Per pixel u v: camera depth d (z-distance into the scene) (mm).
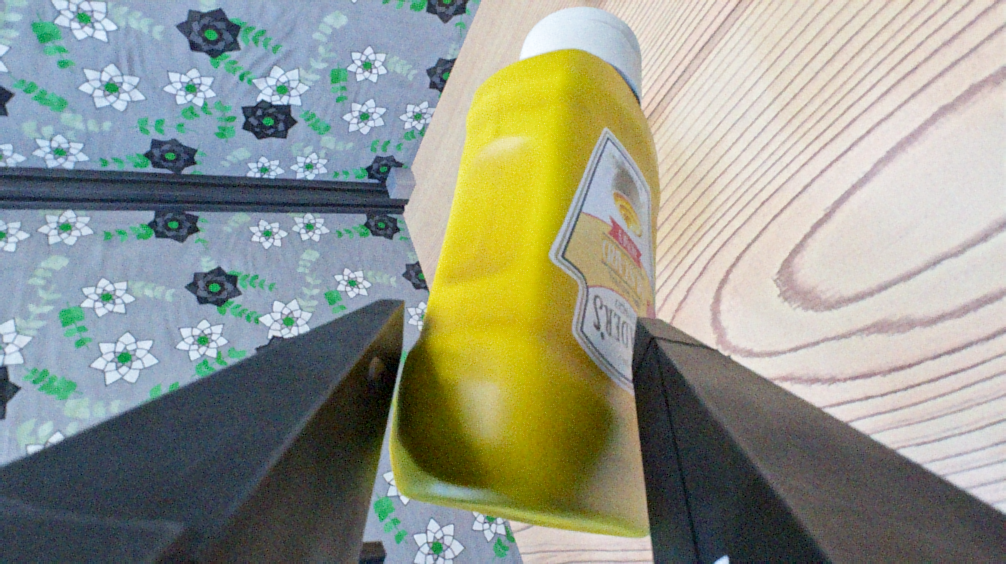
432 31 686
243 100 669
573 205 113
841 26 322
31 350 554
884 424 313
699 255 418
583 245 112
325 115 735
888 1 300
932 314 290
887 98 303
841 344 332
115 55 565
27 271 598
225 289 694
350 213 867
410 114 789
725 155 395
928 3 284
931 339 291
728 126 391
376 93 735
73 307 598
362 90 723
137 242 678
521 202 113
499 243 110
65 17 517
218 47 600
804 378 352
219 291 689
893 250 305
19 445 502
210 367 627
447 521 643
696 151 416
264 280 728
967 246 275
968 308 276
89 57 557
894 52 299
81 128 619
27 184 618
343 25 634
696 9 409
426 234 846
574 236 111
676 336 97
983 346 271
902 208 300
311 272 769
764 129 368
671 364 85
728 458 61
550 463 86
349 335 86
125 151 666
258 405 60
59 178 646
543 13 569
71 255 631
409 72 726
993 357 268
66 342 573
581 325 104
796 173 351
